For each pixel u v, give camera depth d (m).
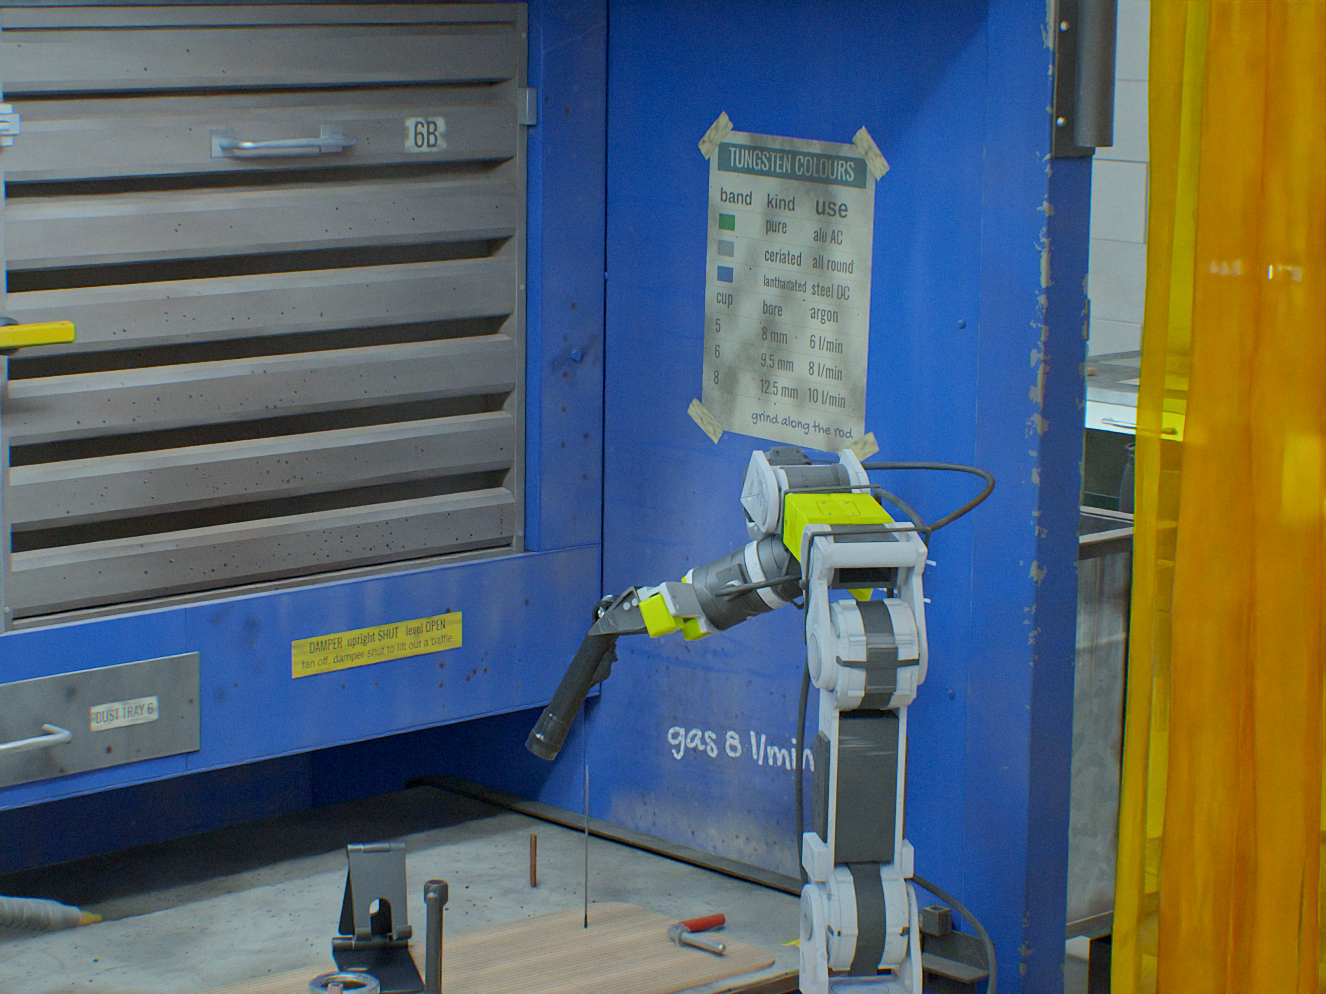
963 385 2.974
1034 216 2.890
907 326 3.015
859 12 3.018
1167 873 5.568
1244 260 8.362
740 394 3.177
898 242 3.013
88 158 2.886
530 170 3.226
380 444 3.146
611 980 2.898
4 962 2.939
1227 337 8.427
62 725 2.919
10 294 2.868
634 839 3.316
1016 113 2.893
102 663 2.943
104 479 2.940
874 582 2.492
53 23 2.845
